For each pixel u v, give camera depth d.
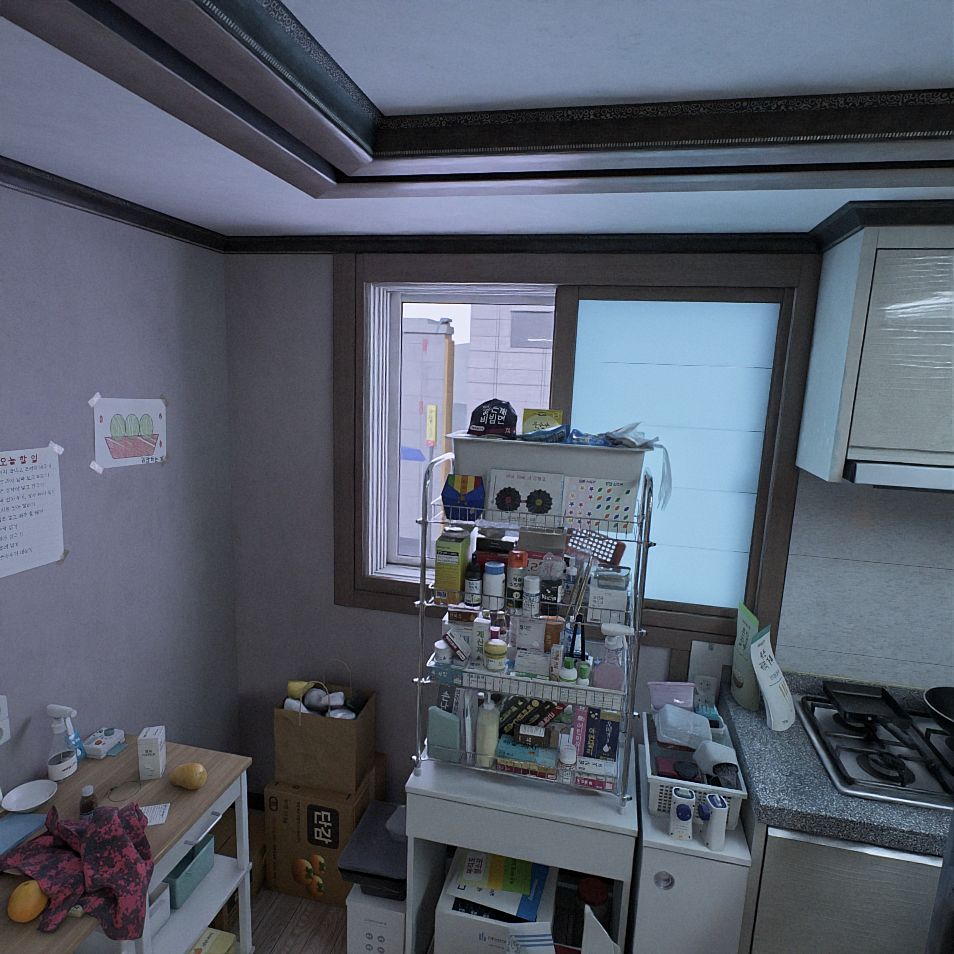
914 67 0.890
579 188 1.328
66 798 1.502
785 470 1.827
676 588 1.994
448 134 1.143
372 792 2.136
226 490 2.251
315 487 2.201
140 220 1.737
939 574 1.793
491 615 2.112
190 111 0.999
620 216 1.597
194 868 1.612
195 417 2.054
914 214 1.383
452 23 0.826
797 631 1.908
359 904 1.796
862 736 1.661
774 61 0.890
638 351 1.899
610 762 1.617
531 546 1.679
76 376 1.591
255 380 2.183
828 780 1.511
